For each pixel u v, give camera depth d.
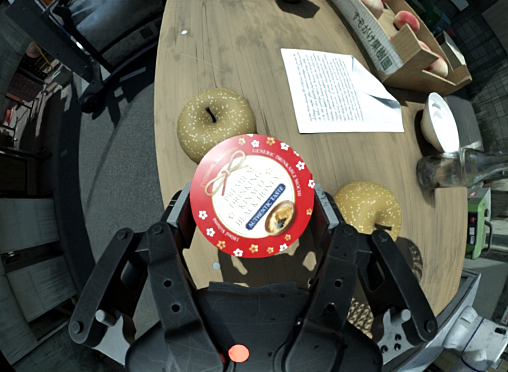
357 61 0.225
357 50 0.240
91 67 0.691
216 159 0.093
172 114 0.201
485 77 0.926
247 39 0.220
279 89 0.216
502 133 0.915
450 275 0.233
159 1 0.584
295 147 0.212
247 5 0.228
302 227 0.095
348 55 0.232
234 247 0.091
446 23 0.982
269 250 0.092
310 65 0.224
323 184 0.212
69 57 0.463
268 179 0.095
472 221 0.604
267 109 0.212
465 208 0.251
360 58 0.238
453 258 0.236
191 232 0.091
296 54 0.224
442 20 0.933
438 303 0.224
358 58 0.238
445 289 0.229
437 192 0.236
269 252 0.092
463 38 0.983
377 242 0.064
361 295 0.206
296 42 0.227
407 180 0.227
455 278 0.236
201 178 0.092
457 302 0.229
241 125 0.143
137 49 0.830
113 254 0.052
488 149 1.340
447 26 0.987
